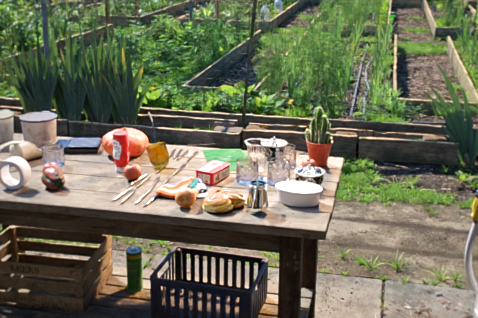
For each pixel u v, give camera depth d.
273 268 3.641
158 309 2.688
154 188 2.516
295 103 6.392
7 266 2.737
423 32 12.341
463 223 4.238
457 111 5.228
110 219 2.408
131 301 2.826
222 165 2.616
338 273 3.601
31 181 2.576
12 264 2.730
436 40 11.451
